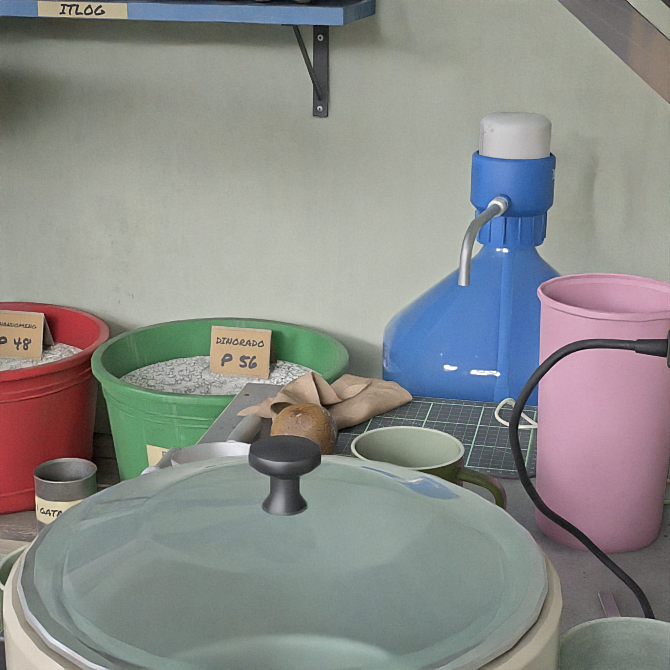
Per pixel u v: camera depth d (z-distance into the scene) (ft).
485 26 5.377
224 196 5.825
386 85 5.531
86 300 6.114
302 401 3.972
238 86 5.666
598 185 5.468
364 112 5.584
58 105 5.864
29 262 6.119
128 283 6.044
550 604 1.905
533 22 5.333
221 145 5.759
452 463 3.096
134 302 6.066
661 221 5.456
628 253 5.523
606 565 3.086
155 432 5.019
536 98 5.418
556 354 2.539
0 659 2.053
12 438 5.264
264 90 5.647
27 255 6.110
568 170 5.476
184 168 5.826
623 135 5.388
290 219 5.791
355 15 5.037
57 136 5.908
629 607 2.995
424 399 4.255
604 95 5.358
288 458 1.909
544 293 3.257
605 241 5.529
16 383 5.175
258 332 5.620
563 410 3.184
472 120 5.499
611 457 3.162
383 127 5.586
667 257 5.494
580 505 3.223
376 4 5.443
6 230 6.096
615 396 3.111
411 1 5.410
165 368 5.680
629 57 0.660
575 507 3.233
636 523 3.233
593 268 5.573
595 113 5.386
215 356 5.664
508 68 5.406
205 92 5.705
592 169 5.454
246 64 5.631
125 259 6.013
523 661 1.774
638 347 2.503
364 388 4.168
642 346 2.500
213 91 5.696
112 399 5.153
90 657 1.746
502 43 5.382
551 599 1.919
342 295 5.843
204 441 3.921
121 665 2.275
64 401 5.364
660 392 3.138
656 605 3.005
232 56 5.634
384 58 5.500
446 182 5.598
